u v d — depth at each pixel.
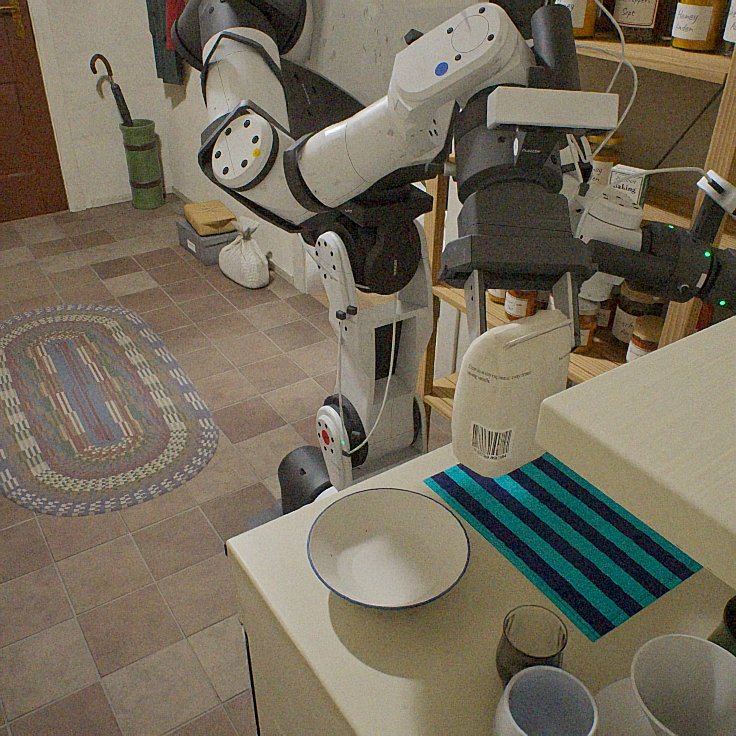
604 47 1.240
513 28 0.593
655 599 0.766
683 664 0.617
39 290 3.236
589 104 0.509
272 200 0.734
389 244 1.132
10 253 3.577
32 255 3.559
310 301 3.171
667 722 0.622
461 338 2.362
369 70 0.914
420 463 0.952
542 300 1.741
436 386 2.088
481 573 0.796
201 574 1.879
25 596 1.807
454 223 2.196
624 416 0.249
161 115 4.101
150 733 1.511
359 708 0.659
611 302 1.663
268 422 2.433
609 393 0.261
